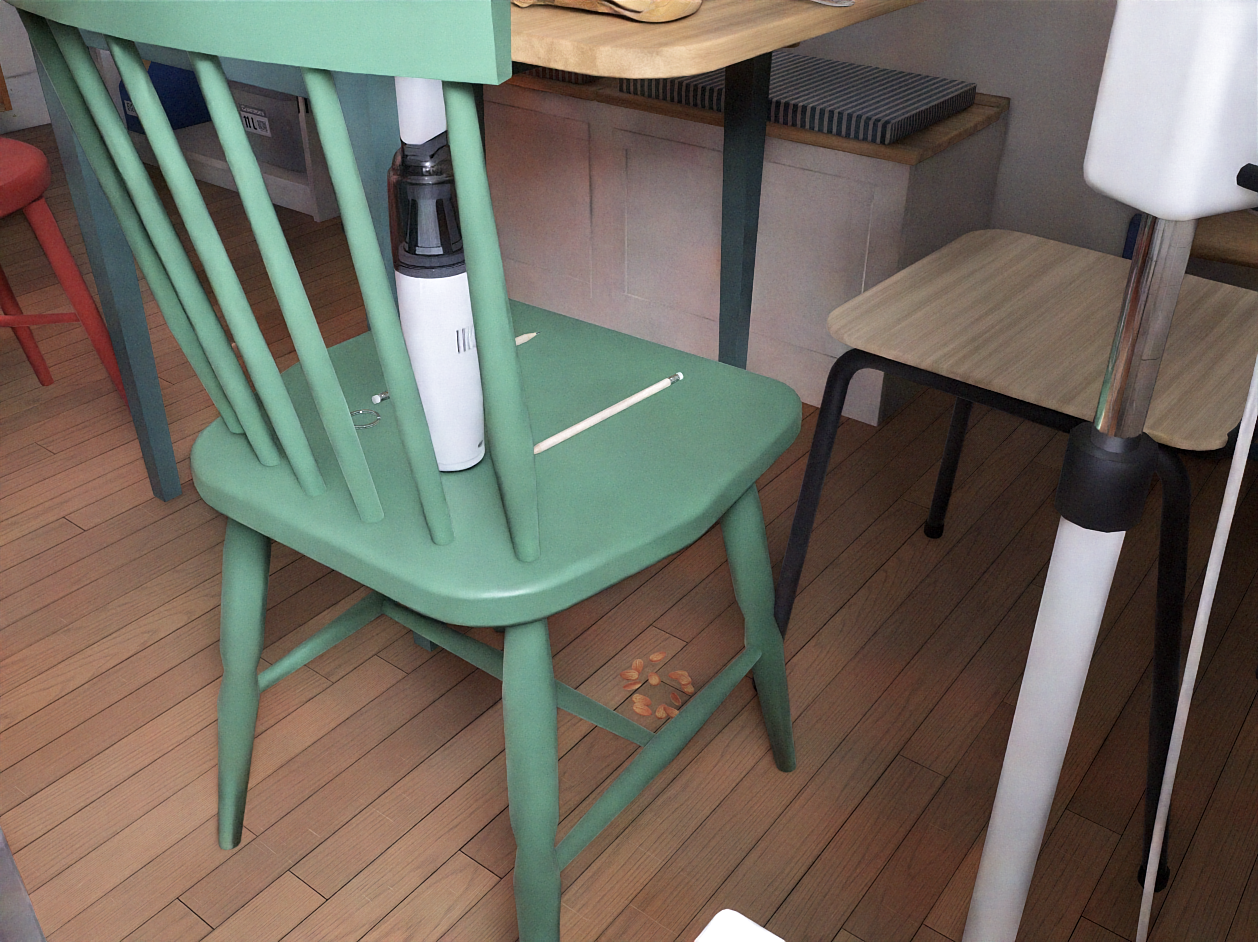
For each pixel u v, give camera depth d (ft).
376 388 3.311
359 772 4.069
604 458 2.988
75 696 4.390
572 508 2.790
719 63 2.789
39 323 5.313
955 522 5.405
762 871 3.716
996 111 5.973
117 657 4.580
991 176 6.344
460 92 1.828
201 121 10.162
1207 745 4.195
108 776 4.049
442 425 2.841
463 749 4.165
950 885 3.672
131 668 4.525
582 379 3.363
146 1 1.946
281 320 7.292
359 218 2.073
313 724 4.269
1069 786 4.026
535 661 2.698
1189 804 3.959
